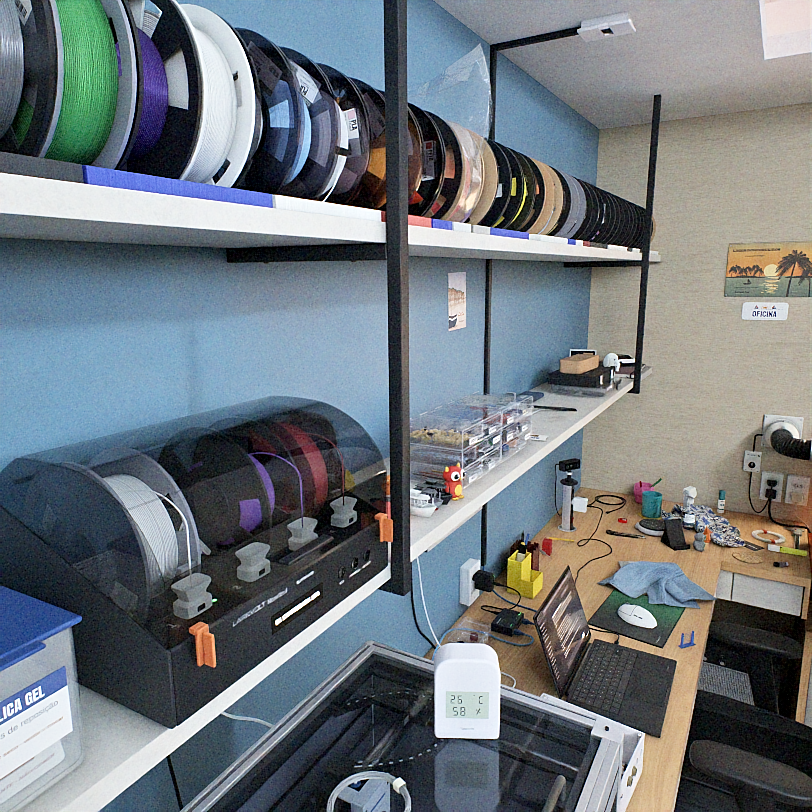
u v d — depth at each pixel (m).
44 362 0.752
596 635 1.820
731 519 2.663
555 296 2.447
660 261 2.723
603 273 2.848
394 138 0.799
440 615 1.799
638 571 2.129
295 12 1.063
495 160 1.182
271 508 0.823
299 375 1.159
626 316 2.832
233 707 1.092
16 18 0.472
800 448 2.343
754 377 2.625
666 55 1.833
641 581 2.104
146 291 0.863
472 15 1.531
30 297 0.732
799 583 2.169
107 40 0.519
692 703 1.556
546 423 1.770
